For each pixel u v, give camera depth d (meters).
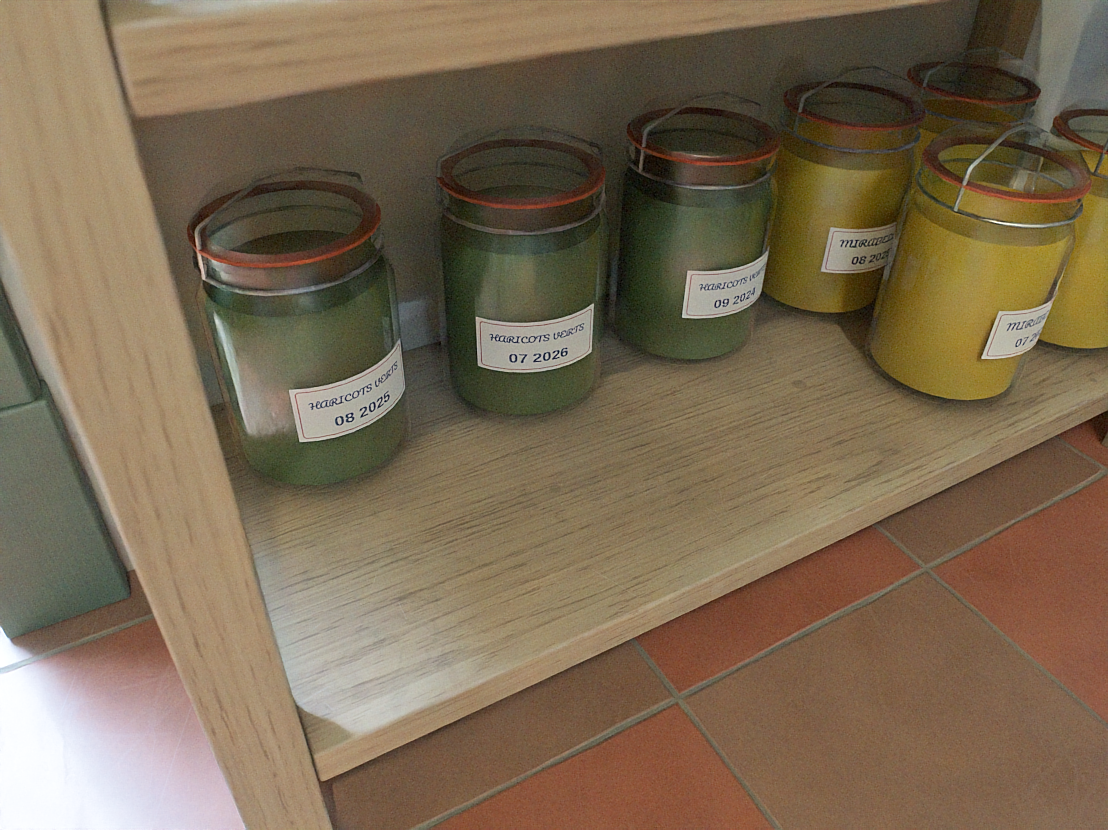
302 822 0.395
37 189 0.201
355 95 0.509
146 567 0.275
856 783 0.497
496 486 0.513
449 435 0.549
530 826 0.475
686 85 0.623
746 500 0.507
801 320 0.664
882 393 0.592
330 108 0.506
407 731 0.400
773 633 0.580
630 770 0.502
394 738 0.398
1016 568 0.628
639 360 0.618
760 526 0.491
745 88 0.651
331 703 0.397
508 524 0.489
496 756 0.507
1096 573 0.625
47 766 0.495
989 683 0.551
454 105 0.544
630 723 0.526
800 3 0.281
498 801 0.486
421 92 0.528
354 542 0.476
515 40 0.240
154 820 0.472
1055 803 0.487
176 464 0.260
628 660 0.562
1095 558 0.637
